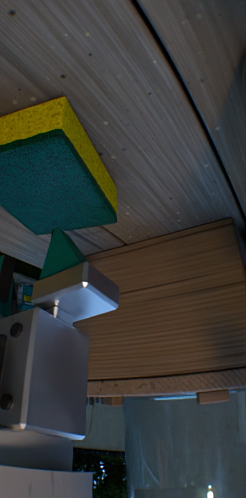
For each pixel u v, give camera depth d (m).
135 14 0.127
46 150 0.167
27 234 0.333
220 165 0.245
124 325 0.337
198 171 0.244
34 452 0.100
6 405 0.104
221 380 0.270
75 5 0.121
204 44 0.141
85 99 0.176
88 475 0.107
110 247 0.374
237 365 0.267
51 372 0.119
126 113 0.187
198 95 0.174
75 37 0.137
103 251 0.381
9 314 0.177
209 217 0.315
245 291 0.285
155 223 0.323
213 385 0.272
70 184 0.197
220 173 0.247
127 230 0.335
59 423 0.112
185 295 0.314
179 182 0.258
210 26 0.131
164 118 0.192
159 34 0.138
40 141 0.161
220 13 0.124
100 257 0.380
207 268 0.310
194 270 0.317
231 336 0.278
